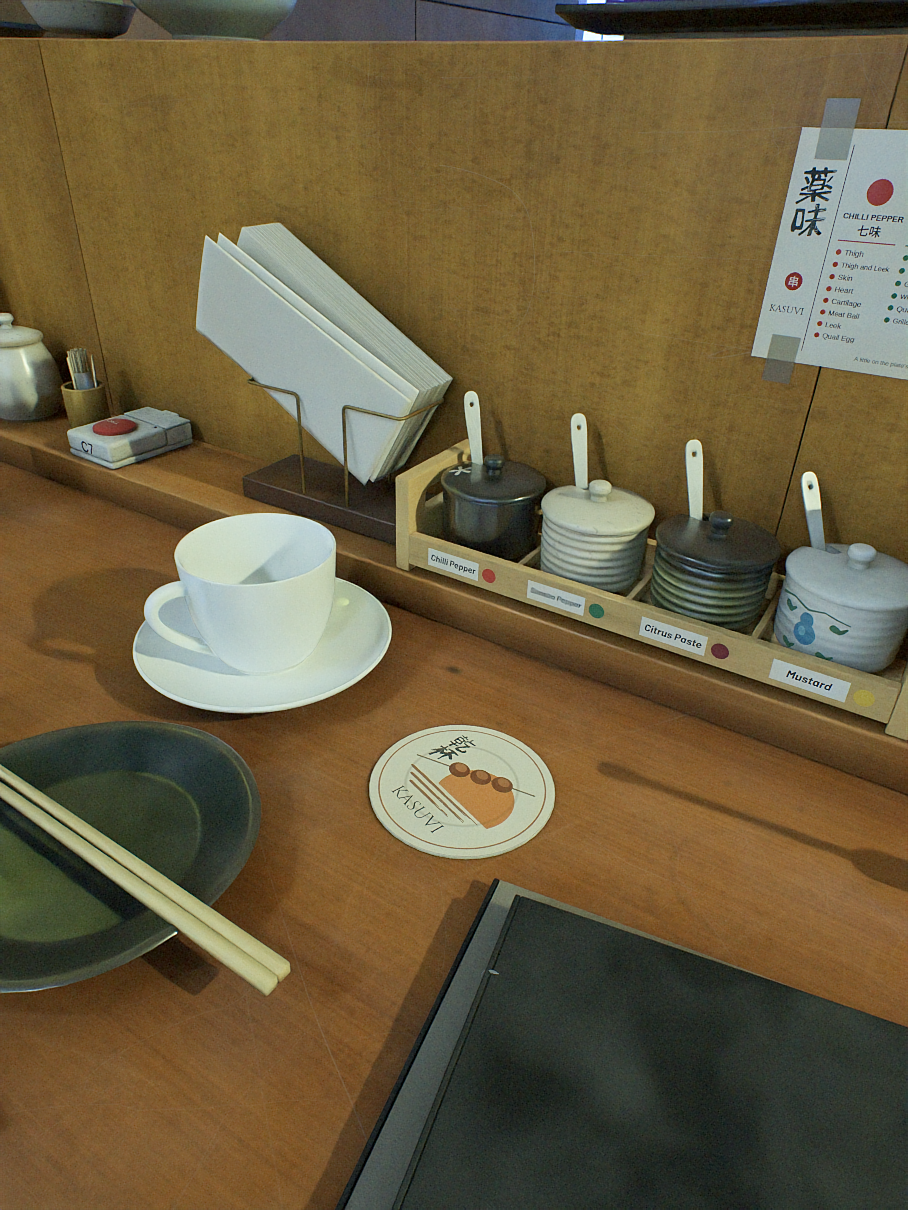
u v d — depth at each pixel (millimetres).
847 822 410
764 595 476
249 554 517
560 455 559
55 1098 290
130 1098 290
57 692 481
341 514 603
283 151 573
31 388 760
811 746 446
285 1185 268
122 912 343
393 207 546
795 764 445
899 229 404
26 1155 275
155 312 712
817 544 463
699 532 468
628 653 483
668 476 524
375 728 460
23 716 462
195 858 367
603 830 400
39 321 804
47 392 772
